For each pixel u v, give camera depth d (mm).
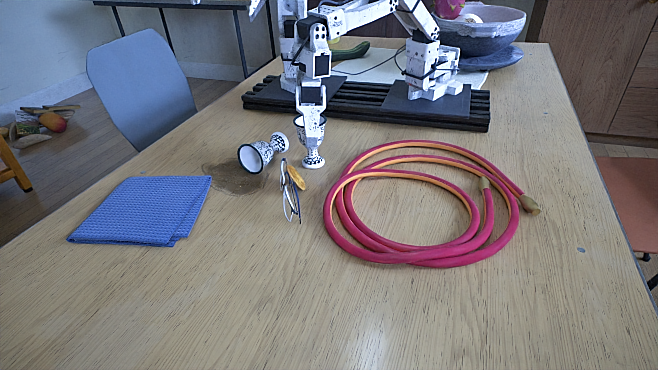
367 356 356
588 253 449
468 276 428
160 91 1325
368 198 553
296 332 379
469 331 372
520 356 350
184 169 641
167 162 662
